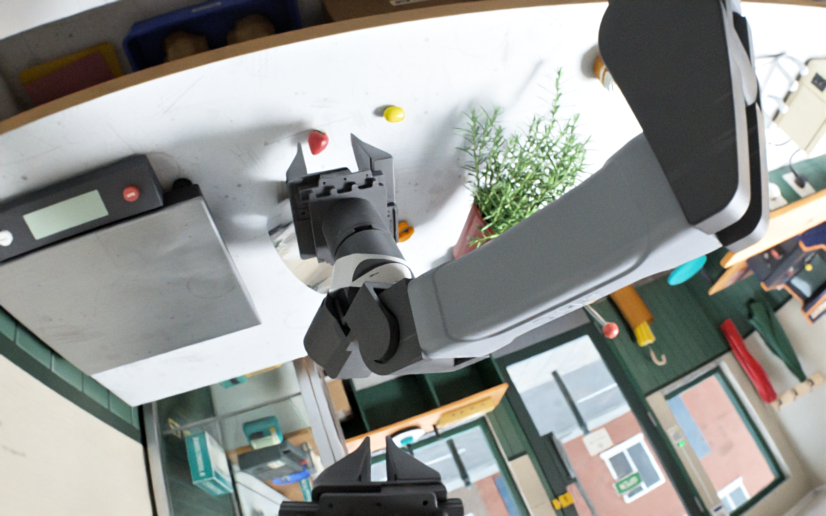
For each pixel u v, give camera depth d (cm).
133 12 63.4
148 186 46.9
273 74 45.7
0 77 59.7
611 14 20.3
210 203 56.1
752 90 20.6
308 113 51.3
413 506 19.0
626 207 21.1
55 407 62.4
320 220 44.6
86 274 50.8
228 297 64.6
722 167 16.2
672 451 320.3
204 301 63.4
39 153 41.1
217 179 53.7
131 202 47.1
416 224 74.7
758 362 338.2
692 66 17.2
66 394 67.0
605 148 76.0
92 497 63.3
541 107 63.2
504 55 53.8
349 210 42.6
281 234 53.2
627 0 19.7
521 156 55.0
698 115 17.0
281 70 45.7
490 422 338.0
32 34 58.1
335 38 45.0
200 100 44.8
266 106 48.5
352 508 18.9
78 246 47.1
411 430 302.0
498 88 57.9
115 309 57.6
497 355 369.2
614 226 21.7
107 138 43.5
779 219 98.1
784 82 78.5
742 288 340.6
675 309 392.3
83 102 39.5
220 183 54.3
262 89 46.7
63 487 56.6
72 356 61.6
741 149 16.4
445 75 53.6
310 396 96.9
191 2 66.2
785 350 294.3
